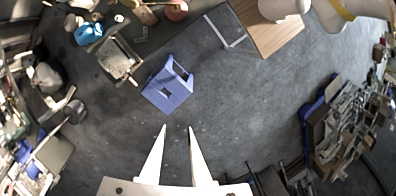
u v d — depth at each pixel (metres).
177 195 0.092
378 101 1.170
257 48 0.588
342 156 1.370
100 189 0.080
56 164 1.196
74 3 0.269
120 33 0.459
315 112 1.462
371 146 1.124
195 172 0.138
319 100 1.419
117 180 0.093
